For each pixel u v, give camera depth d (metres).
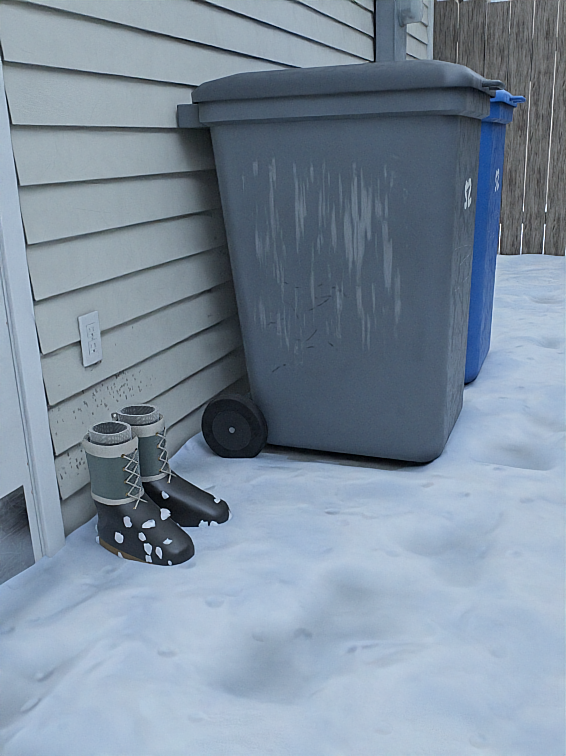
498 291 4.061
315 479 1.887
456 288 1.910
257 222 1.904
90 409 1.710
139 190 1.830
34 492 1.539
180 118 1.937
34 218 1.479
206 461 2.077
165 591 1.410
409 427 1.939
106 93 1.670
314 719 1.063
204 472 1.998
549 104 4.759
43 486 1.546
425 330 1.836
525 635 1.207
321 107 1.730
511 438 2.109
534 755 0.973
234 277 1.998
